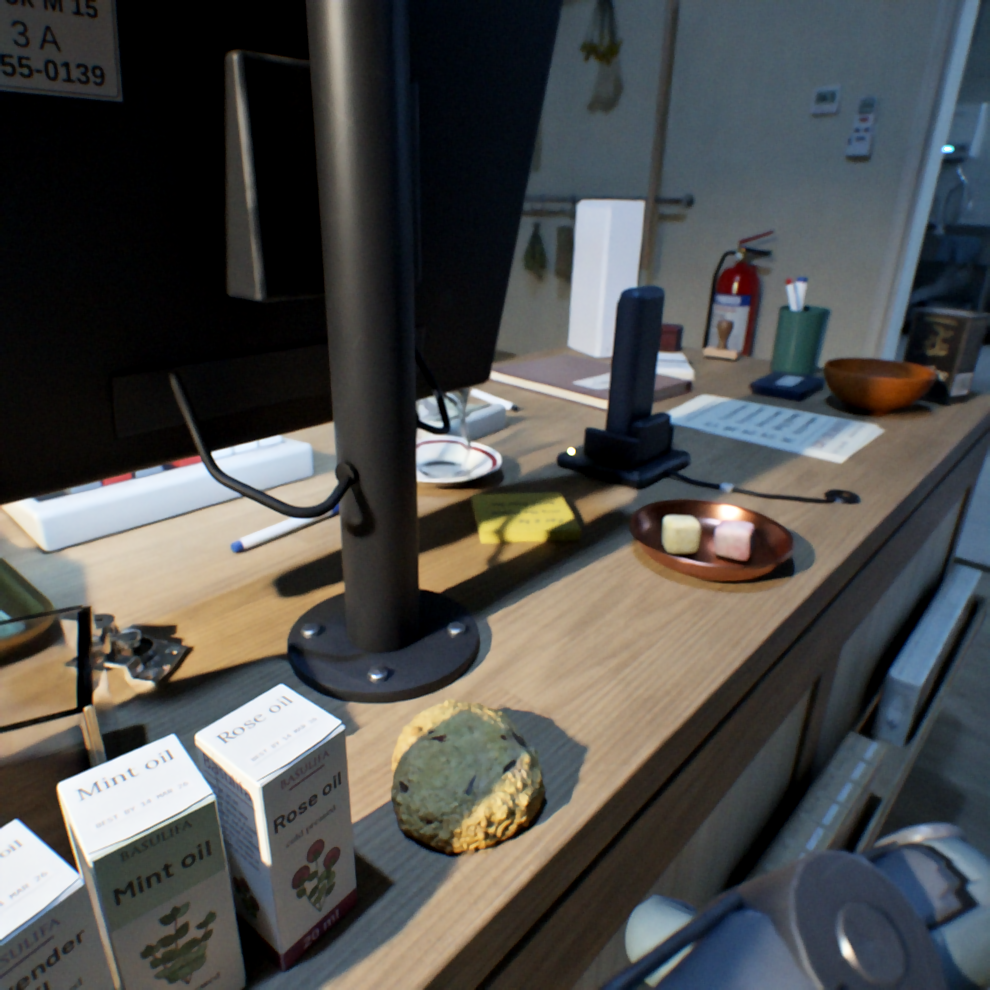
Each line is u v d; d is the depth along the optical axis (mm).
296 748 224
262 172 305
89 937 186
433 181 419
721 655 415
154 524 570
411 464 369
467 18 384
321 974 243
